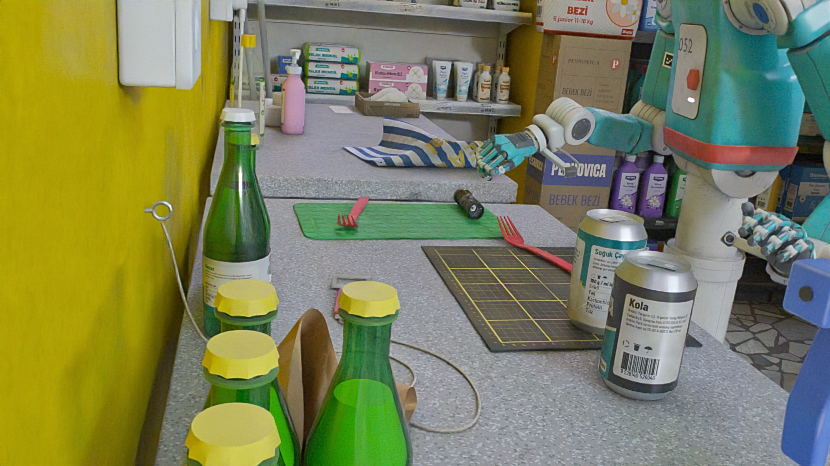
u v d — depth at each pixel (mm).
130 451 522
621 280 607
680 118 1077
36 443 283
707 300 1095
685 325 603
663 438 567
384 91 2047
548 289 849
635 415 598
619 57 2577
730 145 993
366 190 1273
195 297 755
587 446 549
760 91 972
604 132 1170
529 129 1133
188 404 561
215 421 235
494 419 576
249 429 232
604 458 536
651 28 2819
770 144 996
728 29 956
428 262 915
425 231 1029
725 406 623
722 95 975
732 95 972
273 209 1083
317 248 932
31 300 275
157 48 448
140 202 559
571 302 745
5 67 240
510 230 1015
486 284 849
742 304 3259
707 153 1003
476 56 3035
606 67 2577
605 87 2598
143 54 447
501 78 2833
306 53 2668
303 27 2862
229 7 1475
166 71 453
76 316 350
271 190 1239
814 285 207
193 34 456
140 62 448
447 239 1011
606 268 710
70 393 339
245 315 329
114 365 455
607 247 705
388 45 2949
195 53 476
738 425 594
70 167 333
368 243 967
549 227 1108
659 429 580
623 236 702
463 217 1113
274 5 2816
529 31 2833
